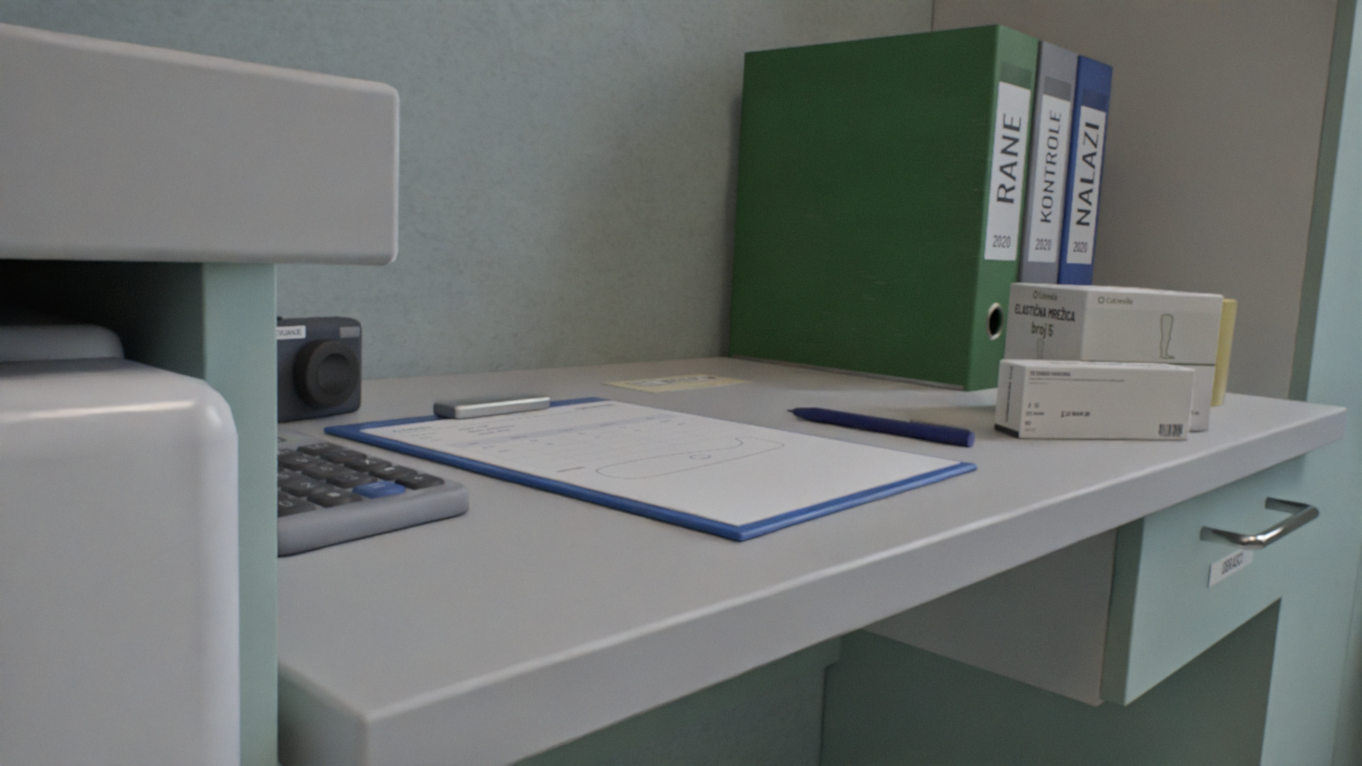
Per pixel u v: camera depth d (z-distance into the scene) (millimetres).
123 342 285
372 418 688
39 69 178
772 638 389
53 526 182
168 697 200
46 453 180
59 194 183
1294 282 1120
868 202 1026
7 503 176
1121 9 1223
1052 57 1003
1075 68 1040
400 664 301
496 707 299
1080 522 577
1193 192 1183
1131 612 719
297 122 211
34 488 179
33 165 179
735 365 1091
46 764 186
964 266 961
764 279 1119
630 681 337
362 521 417
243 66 203
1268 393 1144
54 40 180
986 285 967
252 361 259
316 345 653
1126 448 711
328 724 279
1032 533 535
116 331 288
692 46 1082
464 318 925
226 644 208
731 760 1279
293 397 656
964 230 959
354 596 355
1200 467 709
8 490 176
